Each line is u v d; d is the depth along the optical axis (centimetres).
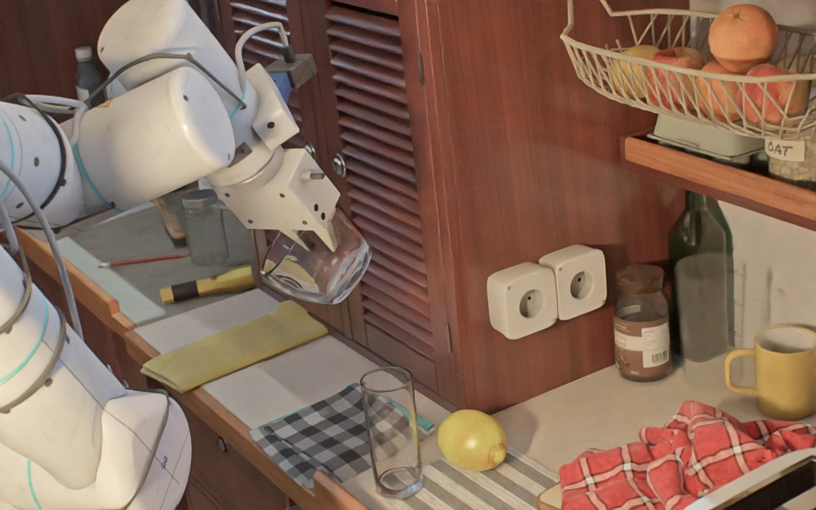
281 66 150.6
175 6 131.7
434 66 168.1
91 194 129.5
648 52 163.3
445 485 171.9
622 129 186.4
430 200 177.5
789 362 174.4
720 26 146.8
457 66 169.9
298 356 211.3
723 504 129.5
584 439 179.2
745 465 153.1
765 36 145.7
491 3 170.0
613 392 190.0
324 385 201.4
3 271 103.2
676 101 157.0
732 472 154.7
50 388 109.6
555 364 191.3
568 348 191.8
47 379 109.1
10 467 121.7
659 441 166.6
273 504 193.0
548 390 191.9
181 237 269.4
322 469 177.8
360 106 188.7
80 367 112.6
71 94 349.1
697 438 155.9
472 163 174.9
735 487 132.1
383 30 175.6
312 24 192.0
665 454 164.2
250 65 216.6
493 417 187.2
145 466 120.1
